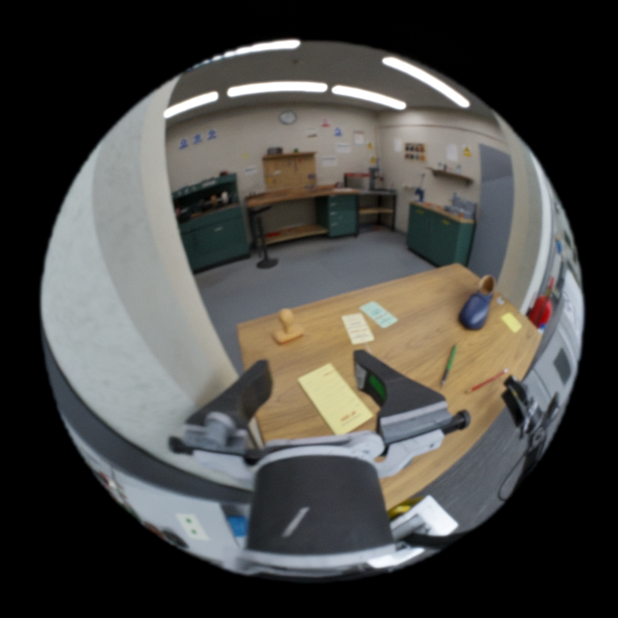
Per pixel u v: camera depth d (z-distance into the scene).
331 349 0.457
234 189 2.861
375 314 0.535
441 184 2.433
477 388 0.322
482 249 2.090
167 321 0.122
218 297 2.468
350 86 1.502
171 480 0.148
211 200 2.593
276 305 2.253
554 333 0.662
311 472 0.057
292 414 0.344
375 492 0.053
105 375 0.079
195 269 3.008
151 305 0.101
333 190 3.125
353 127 2.854
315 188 3.329
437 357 0.408
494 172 1.310
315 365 0.427
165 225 0.142
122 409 0.098
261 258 3.239
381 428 0.093
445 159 2.081
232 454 0.087
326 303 0.584
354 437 0.075
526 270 0.418
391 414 0.097
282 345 0.475
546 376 0.724
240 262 3.205
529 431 0.149
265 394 0.155
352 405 0.345
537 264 0.371
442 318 0.502
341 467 0.060
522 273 0.442
